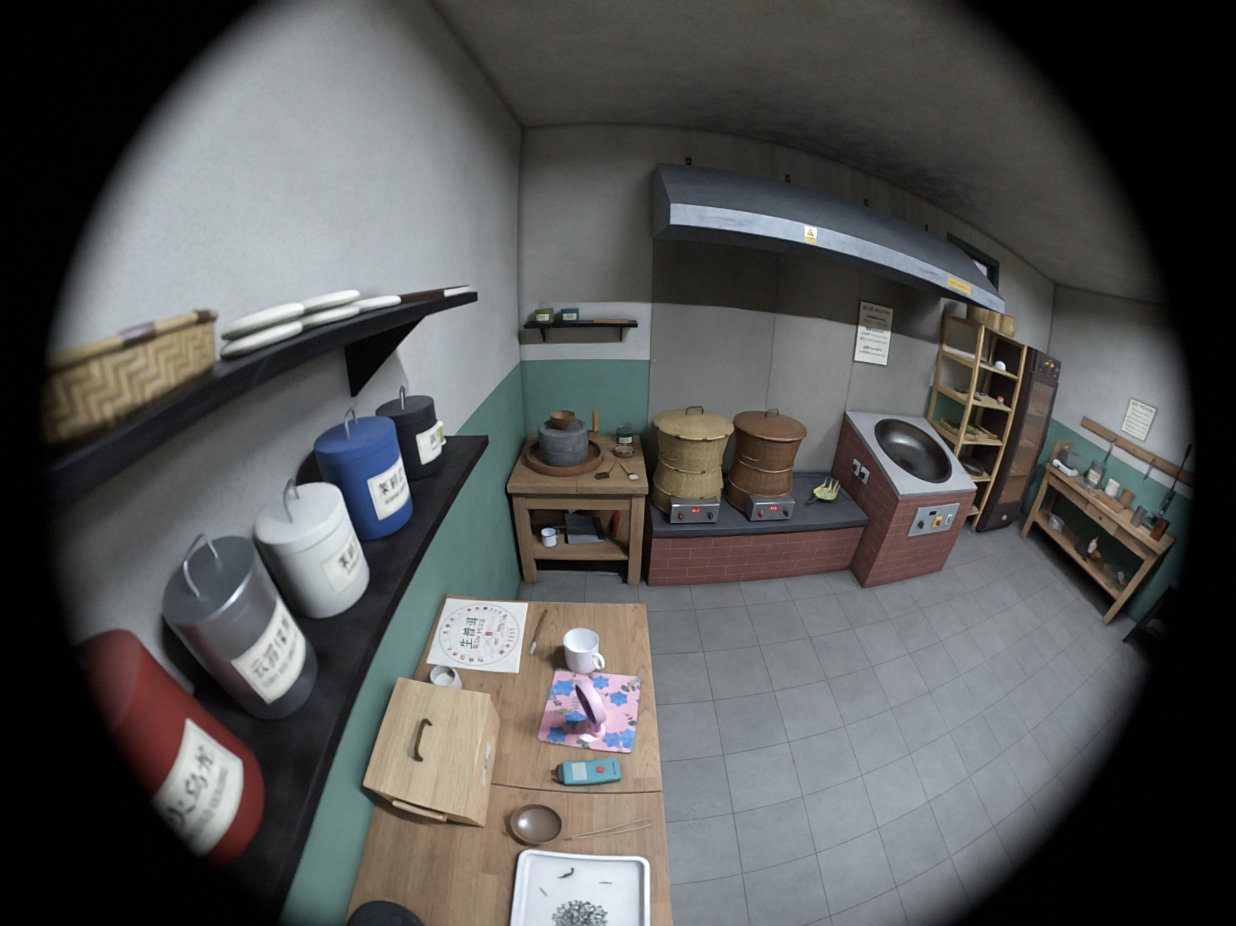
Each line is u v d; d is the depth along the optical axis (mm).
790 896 571
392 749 522
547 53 833
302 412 507
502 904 319
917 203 1711
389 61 410
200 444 275
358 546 429
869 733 1184
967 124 609
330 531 362
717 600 2120
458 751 557
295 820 130
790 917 489
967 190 1179
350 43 277
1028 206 889
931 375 2276
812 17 445
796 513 2155
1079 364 1628
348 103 372
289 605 365
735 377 2319
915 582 2047
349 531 406
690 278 2064
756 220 1337
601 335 2212
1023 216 1029
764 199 1420
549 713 783
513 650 957
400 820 447
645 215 1909
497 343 1749
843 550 2184
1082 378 1613
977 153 758
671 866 787
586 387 2345
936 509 1826
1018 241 1424
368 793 461
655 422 2067
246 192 253
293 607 357
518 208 1869
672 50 814
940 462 2073
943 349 2142
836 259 1972
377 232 651
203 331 147
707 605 2088
